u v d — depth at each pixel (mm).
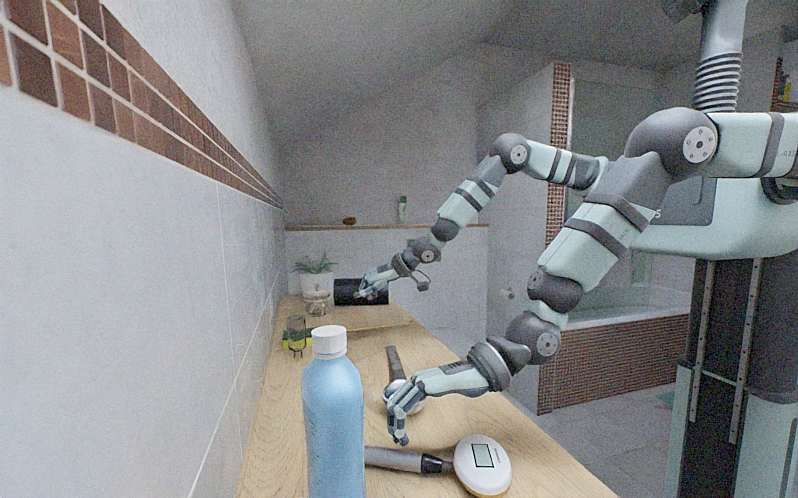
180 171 274
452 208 759
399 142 2342
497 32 2300
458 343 1992
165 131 247
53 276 128
